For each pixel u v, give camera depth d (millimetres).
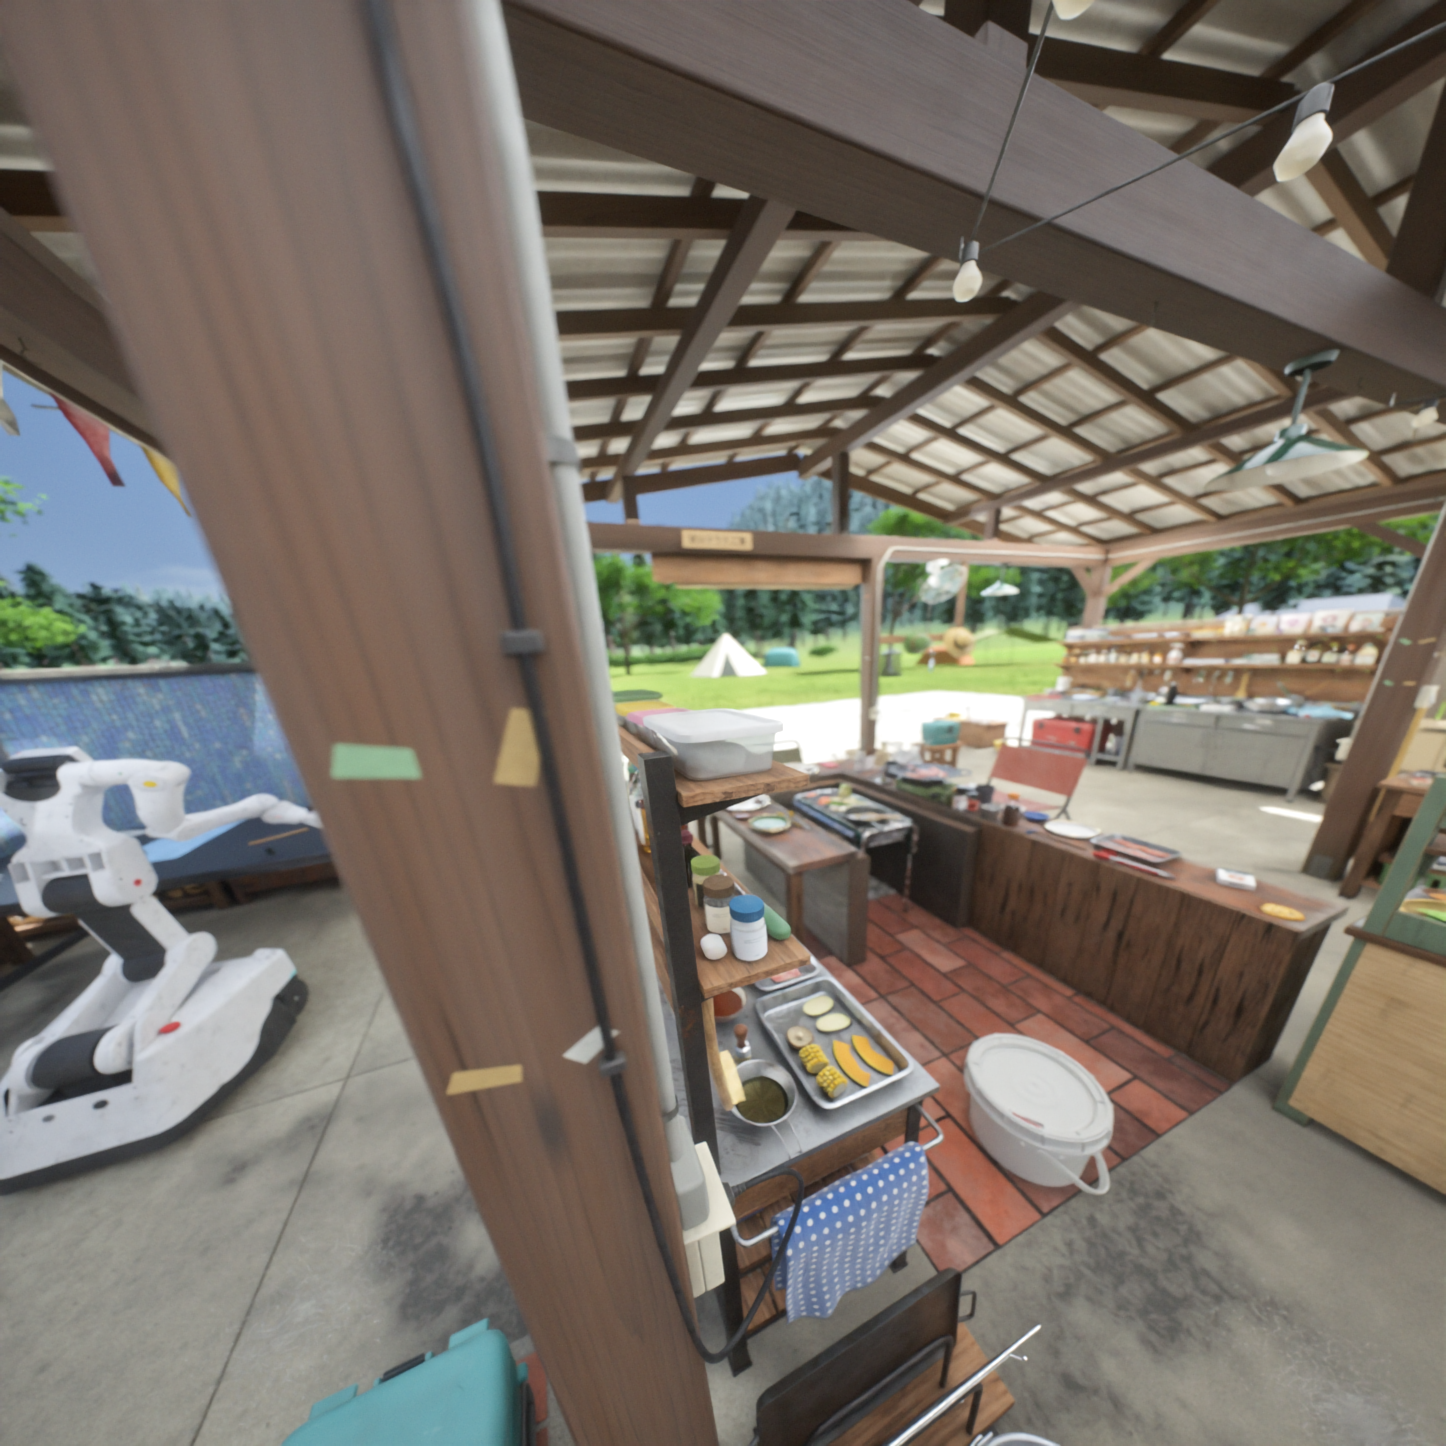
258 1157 1288
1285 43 1310
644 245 1481
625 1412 401
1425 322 1276
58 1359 922
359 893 204
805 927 2222
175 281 137
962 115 688
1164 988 1474
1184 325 1070
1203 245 921
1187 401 2826
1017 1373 847
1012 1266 992
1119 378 2612
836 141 644
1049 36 1105
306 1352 916
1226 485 1451
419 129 146
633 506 3033
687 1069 601
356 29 136
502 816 217
